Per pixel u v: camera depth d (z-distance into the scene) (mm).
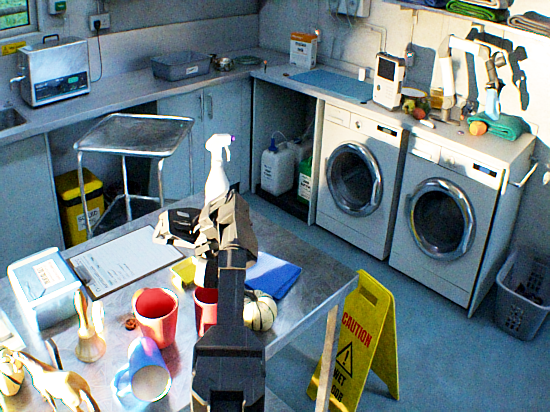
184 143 3152
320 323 2518
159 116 2419
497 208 2265
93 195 2800
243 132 3542
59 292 1105
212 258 842
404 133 2668
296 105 3805
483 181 2321
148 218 1553
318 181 3277
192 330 1121
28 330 1067
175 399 940
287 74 3231
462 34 2720
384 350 1975
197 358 599
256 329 1111
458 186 2456
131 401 925
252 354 620
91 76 3039
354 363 1864
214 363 593
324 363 1502
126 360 1021
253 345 617
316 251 1432
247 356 623
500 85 2277
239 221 774
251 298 1124
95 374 976
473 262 2494
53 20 2709
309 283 1298
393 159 2729
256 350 615
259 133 3584
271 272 1314
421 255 2757
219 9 3680
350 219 3114
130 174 3444
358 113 2824
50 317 1069
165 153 2008
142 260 1345
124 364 1010
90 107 2547
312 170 3197
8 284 1208
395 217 2948
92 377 968
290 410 1778
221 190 1527
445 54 2427
